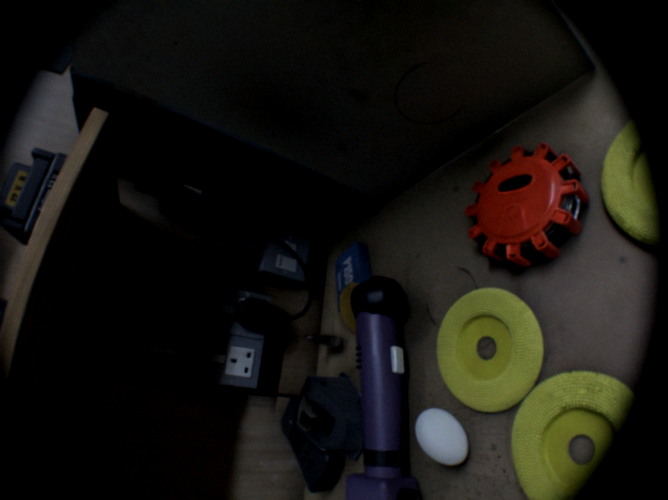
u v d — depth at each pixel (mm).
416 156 381
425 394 327
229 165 439
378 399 318
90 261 386
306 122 350
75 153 263
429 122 330
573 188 218
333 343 473
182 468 412
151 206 491
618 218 195
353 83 296
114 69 295
